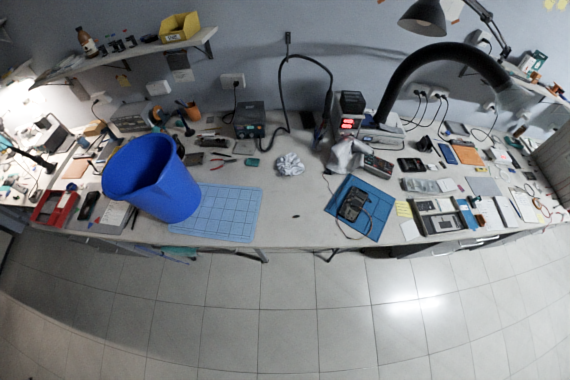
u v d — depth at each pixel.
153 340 0.993
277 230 0.673
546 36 0.492
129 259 1.280
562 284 1.079
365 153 0.814
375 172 0.809
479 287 1.190
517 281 1.176
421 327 1.074
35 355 0.718
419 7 0.345
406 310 1.144
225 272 1.281
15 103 0.726
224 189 0.760
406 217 0.708
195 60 0.791
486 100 0.917
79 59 0.567
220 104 1.023
